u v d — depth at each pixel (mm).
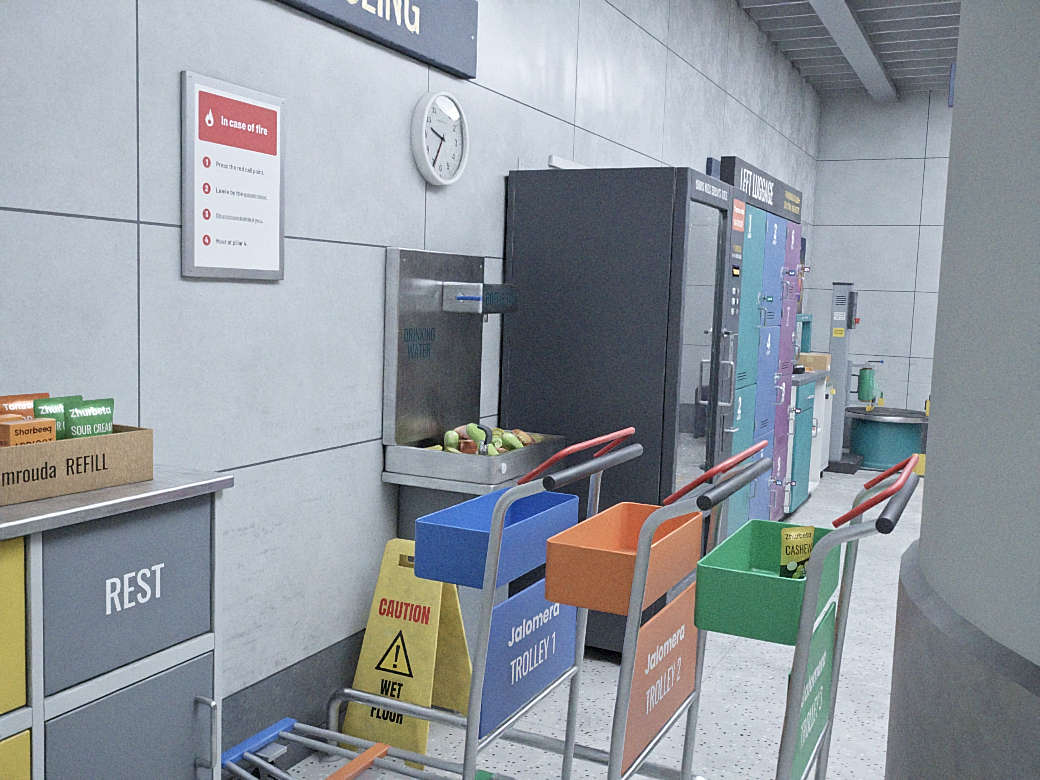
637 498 3614
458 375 3453
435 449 3214
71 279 2069
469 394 3534
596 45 4458
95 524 1586
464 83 3443
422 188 3251
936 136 8943
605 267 3602
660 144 5342
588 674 3623
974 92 409
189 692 1794
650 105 5154
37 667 1503
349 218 2909
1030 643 349
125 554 1645
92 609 1594
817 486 7472
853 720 3311
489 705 2019
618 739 1818
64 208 2041
